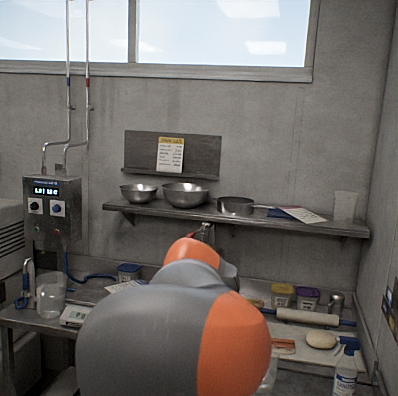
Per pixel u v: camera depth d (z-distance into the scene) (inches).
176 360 16.88
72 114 98.28
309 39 84.60
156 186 97.08
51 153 101.55
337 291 91.64
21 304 86.22
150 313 17.64
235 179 92.54
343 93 84.07
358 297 87.23
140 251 101.33
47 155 101.90
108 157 98.37
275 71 87.29
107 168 98.98
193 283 23.61
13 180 105.47
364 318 79.06
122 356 17.22
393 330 53.69
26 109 100.73
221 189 93.71
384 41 80.59
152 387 17.14
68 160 100.88
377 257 73.31
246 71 88.53
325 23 82.30
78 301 80.49
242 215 85.15
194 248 33.25
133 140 95.96
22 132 102.20
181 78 90.83
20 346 100.80
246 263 95.82
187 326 17.30
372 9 79.98
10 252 95.11
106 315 17.95
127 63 94.08
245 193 92.65
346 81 83.51
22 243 99.14
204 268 26.20
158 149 94.47
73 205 86.95
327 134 86.30
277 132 88.50
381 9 79.64
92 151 98.99
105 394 17.66
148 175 96.99
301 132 87.39
